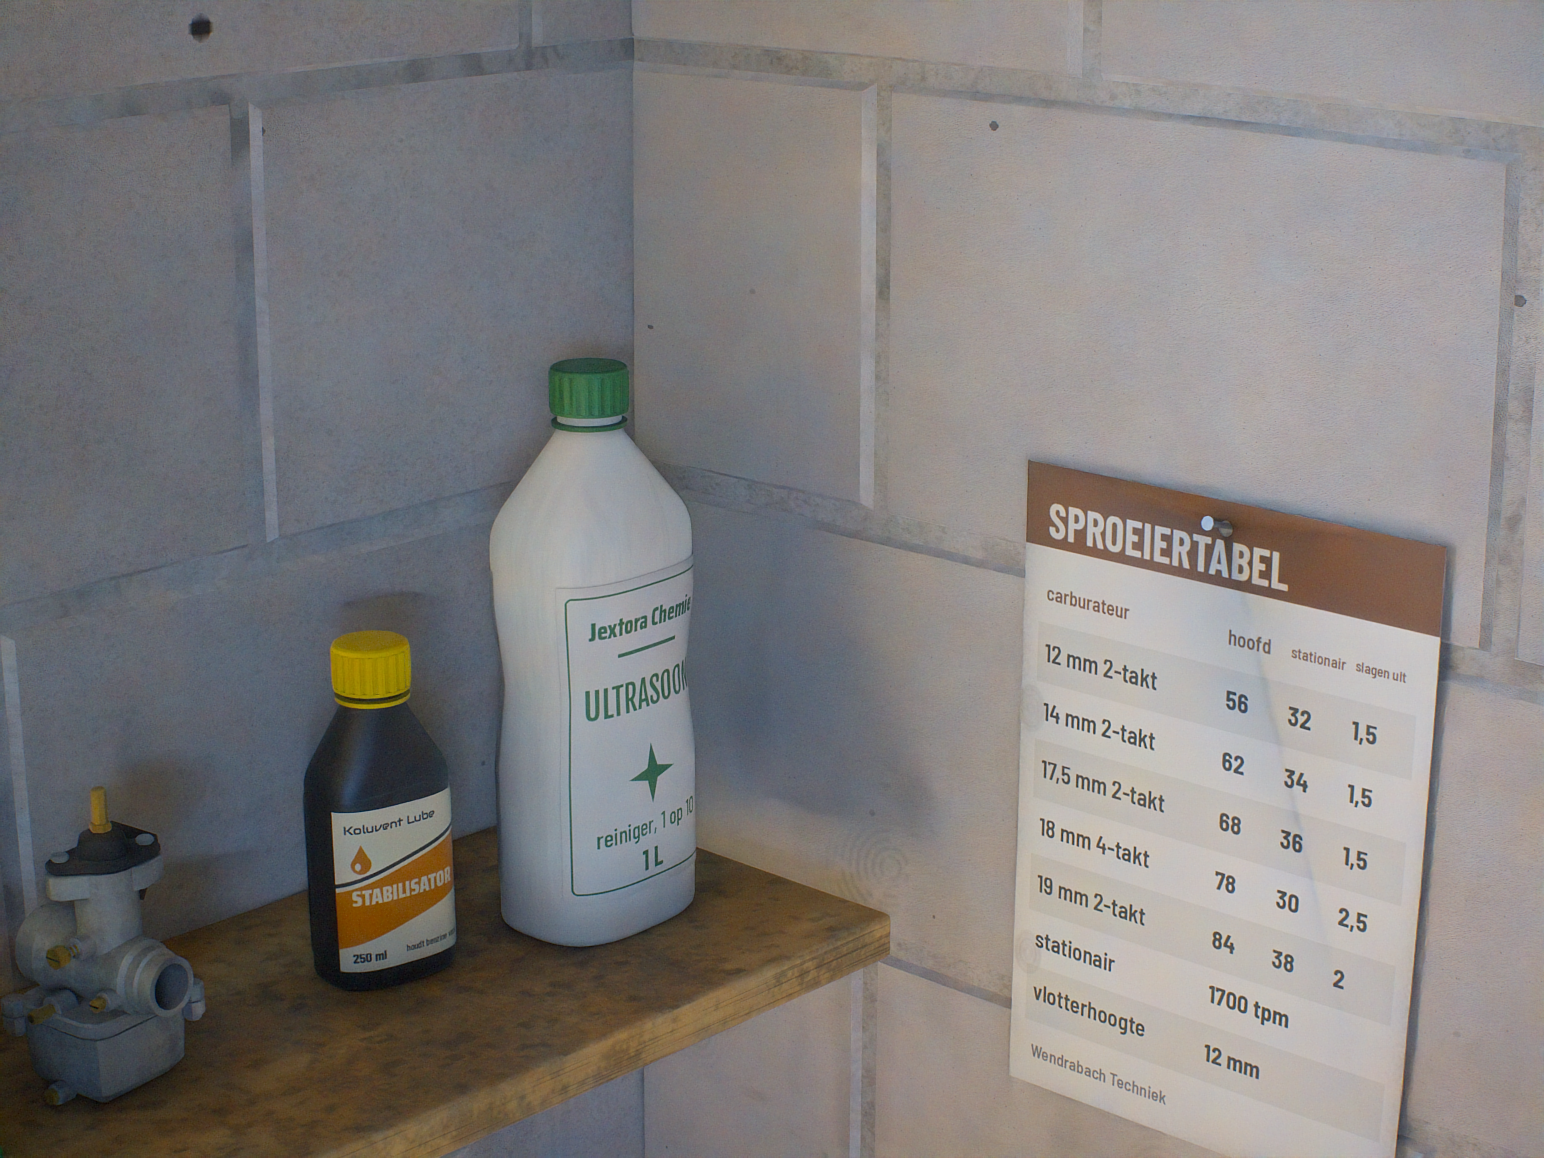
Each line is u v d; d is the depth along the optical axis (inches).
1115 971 48.54
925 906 51.73
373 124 48.48
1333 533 43.54
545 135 51.54
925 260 48.52
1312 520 43.77
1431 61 40.75
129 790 47.34
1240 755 45.70
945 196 47.90
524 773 47.53
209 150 46.03
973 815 50.42
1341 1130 45.74
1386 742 43.62
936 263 48.36
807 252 50.43
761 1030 55.60
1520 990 42.98
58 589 45.46
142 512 46.45
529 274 51.94
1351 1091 45.44
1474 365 41.35
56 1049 41.81
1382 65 41.35
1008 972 50.60
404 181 49.27
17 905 46.26
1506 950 43.03
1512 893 42.76
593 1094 57.63
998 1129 51.60
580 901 47.70
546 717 47.07
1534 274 40.54
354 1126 41.49
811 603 52.17
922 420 49.35
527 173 51.40
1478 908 43.26
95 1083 41.58
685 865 49.26
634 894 48.27
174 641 47.47
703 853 52.38
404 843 45.82
